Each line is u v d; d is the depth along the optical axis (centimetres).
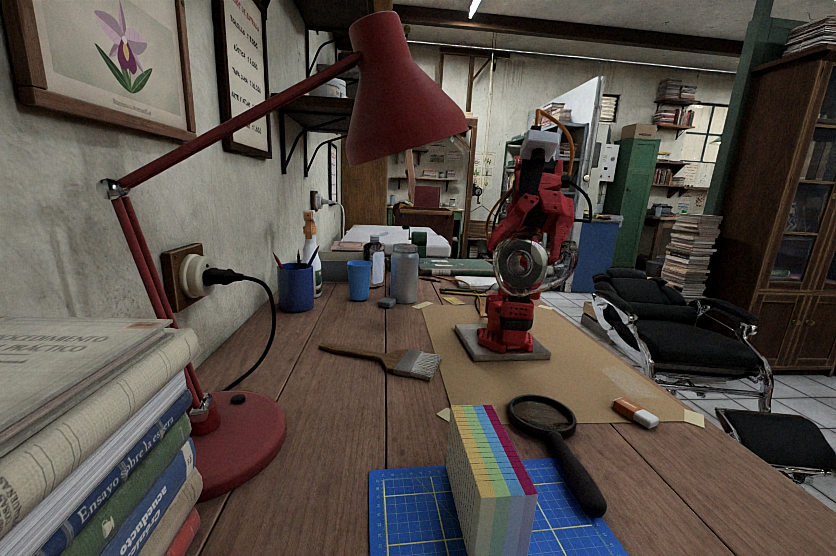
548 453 41.8
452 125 34.7
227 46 62.9
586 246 416.0
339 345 65.4
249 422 41.4
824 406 206.6
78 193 34.2
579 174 396.6
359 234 185.8
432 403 50.6
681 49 450.4
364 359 62.4
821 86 191.3
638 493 36.6
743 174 229.0
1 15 26.7
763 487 38.1
